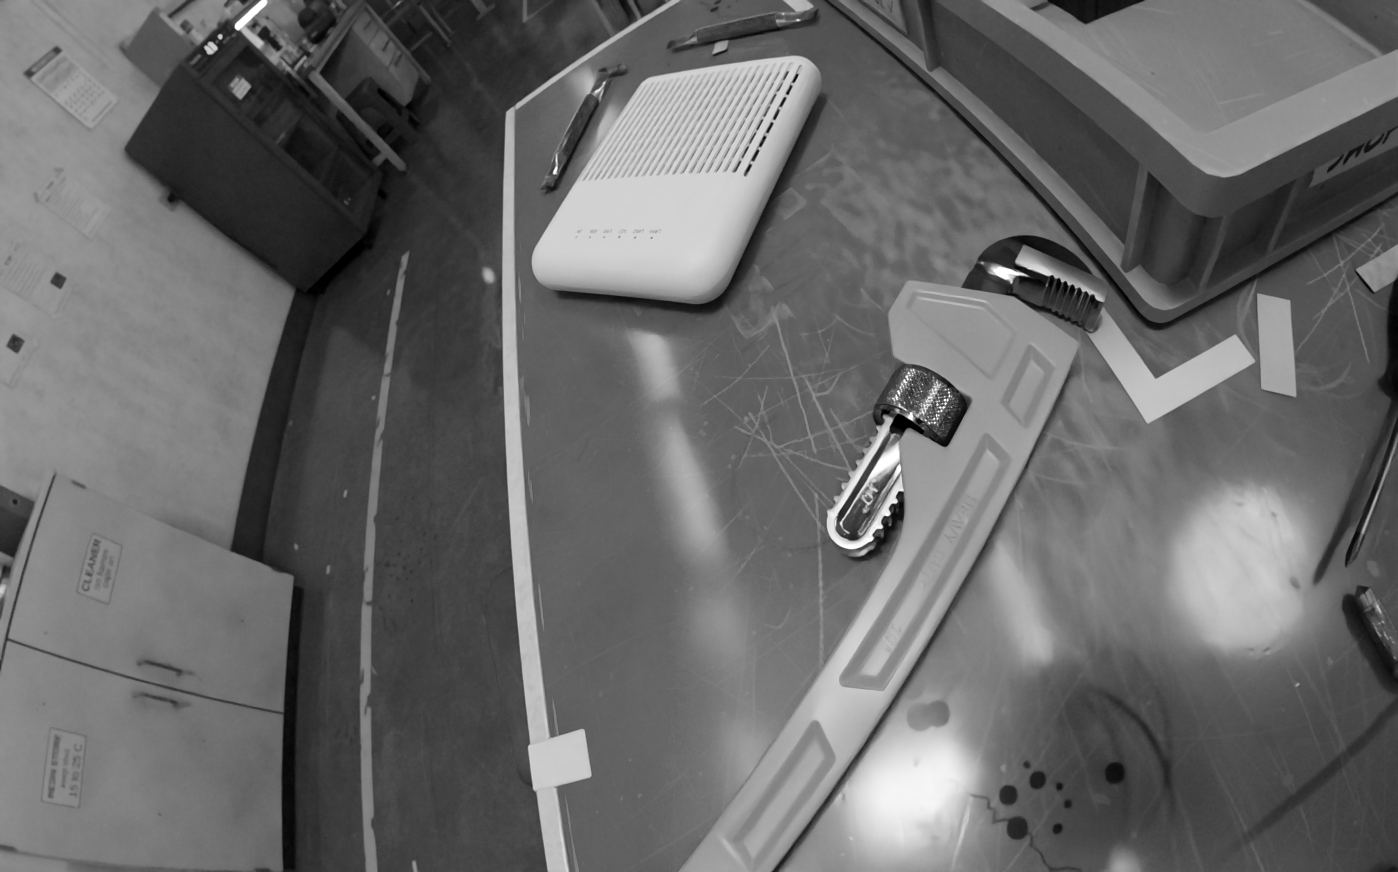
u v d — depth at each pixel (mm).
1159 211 143
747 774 178
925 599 160
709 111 286
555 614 237
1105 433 167
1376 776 88
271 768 1341
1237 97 173
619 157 304
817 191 268
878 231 241
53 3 1390
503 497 1450
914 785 154
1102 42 217
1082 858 124
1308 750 103
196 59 1698
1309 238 141
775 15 340
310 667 1576
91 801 842
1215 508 141
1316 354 136
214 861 1059
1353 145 98
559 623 235
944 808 148
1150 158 128
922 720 161
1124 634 143
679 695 199
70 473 1338
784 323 244
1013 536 170
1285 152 99
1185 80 188
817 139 284
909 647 154
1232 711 119
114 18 1741
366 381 2080
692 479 234
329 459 1992
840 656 161
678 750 191
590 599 233
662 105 309
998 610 164
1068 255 177
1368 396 122
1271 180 107
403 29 5009
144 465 1628
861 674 160
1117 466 161
